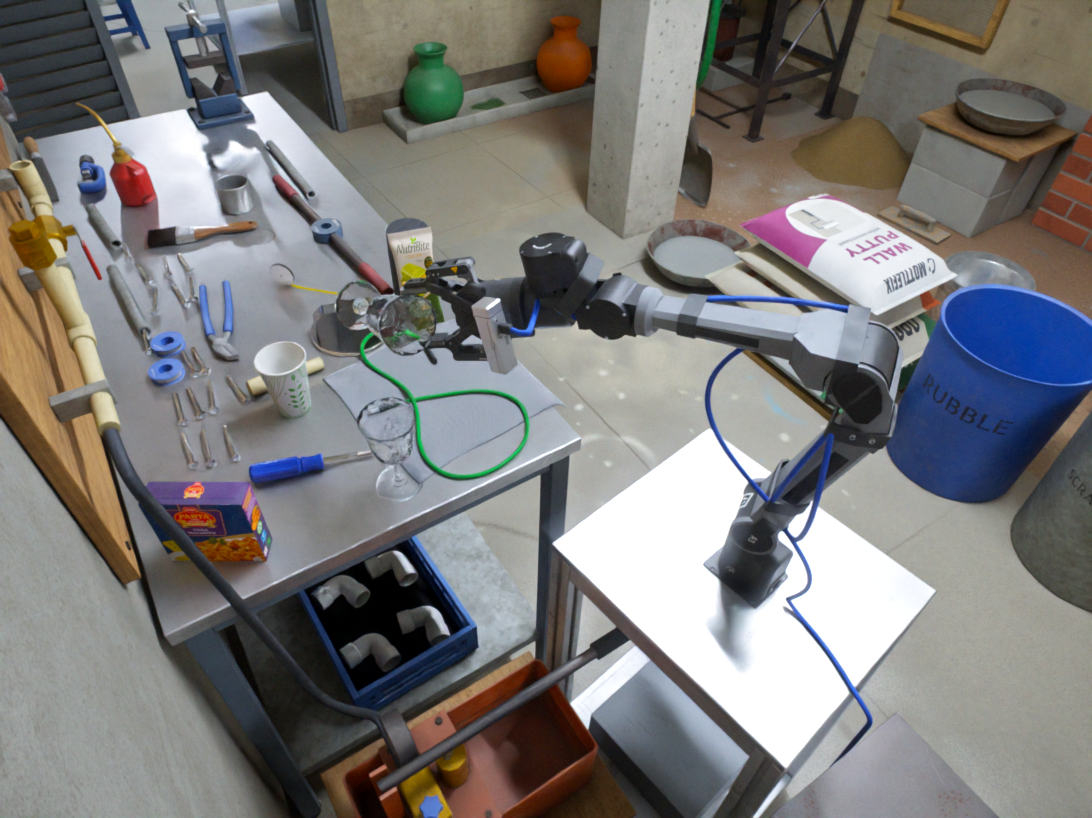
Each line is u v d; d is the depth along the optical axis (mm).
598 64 2853
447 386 1263
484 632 1640
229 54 1912
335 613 1654
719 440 865
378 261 1528
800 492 869
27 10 2780
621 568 1045
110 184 1733
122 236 1577
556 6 4071
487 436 1181
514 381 1274
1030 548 1990
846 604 1010
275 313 1398
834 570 1049
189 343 1332
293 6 4167
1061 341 2074
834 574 1044
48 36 2934
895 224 3283
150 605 994
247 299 1428
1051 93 3153
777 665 946
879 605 1010
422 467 1133
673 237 3086
